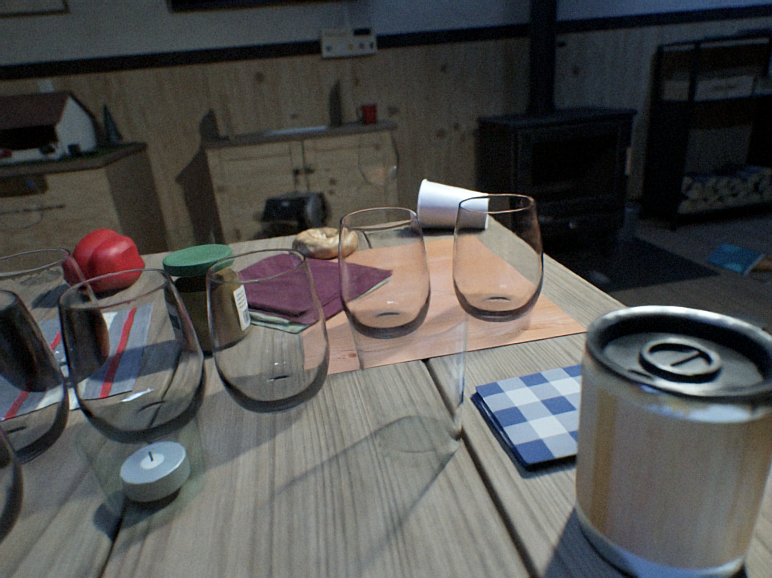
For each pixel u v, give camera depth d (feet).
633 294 7.444
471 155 9.753
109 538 0.950
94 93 8.290
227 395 1.348
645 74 9.787
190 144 8.814
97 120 8.435
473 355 1.434
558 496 0.941
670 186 9.789
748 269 7.719
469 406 1.217
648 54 9.660
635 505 0.724
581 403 0.797
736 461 0.652
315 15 8.449
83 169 6.632
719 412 0.626
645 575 0.758
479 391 1.228
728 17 9.677
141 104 8.465
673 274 7.947
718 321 0.796
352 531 0.906
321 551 0.872
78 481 1.090
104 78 8.240
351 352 1.502
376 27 8.674
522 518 0.902
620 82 9.760
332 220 8.603
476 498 0.951
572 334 1.496
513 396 1.196
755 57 10.055
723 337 0.787
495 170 8.631
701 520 0.690
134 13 7.999
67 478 1.101
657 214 10.925
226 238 8.376
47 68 8.055
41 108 7.016
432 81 9.146
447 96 9.285
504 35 9.083
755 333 0.749
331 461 1.078
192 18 8.159
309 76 8.762
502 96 9.459
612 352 0.787
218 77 8.523
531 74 8.606
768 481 0.932
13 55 7.917
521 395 1.197
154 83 8.390
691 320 0.817
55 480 1.099
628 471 0.714
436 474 1.017
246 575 0.841
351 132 8.101
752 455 0.654
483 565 0.821
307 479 1.035
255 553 0.880
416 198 9.864
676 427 0.649
